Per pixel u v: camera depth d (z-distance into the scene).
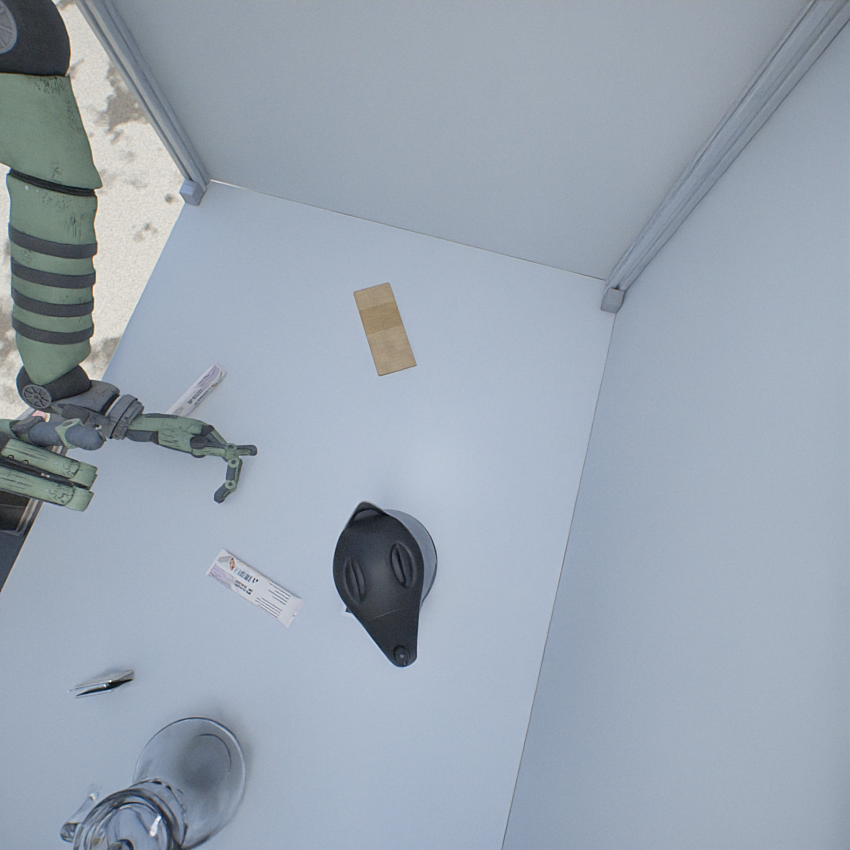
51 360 0.572
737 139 0.508
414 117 0.630
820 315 0.325
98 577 0.720
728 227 0.496
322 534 0.733
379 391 0.787
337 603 0.709
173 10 0.584
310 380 0.792
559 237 0.765
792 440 0.318
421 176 0.726
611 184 0.640
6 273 1.682
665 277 0.635
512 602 0.709
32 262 0.513
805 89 0.425
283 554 0.726
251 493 0.749
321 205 0.863
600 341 0.806
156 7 0.586
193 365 0.799
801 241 0.369
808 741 0.246
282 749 0.665
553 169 0.644
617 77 0.509
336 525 0.736
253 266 0.843
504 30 0.497
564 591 0.679
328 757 0.662
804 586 0.276
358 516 0.556
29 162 0.465
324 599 0.711
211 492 0.749
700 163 0.544
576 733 0.514
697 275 0.538
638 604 0.460
